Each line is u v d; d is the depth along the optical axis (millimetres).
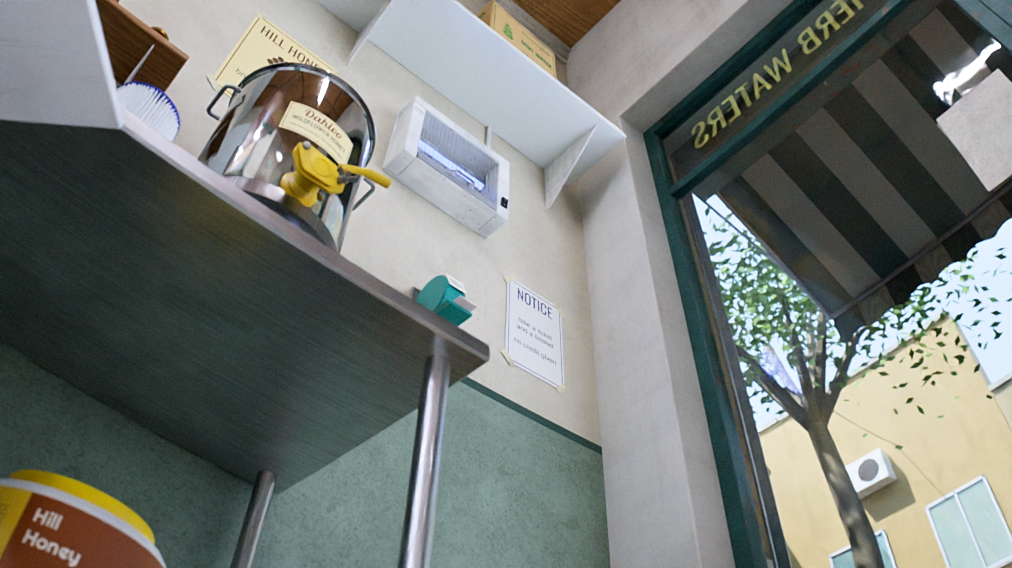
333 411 996
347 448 1040
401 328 901
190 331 936
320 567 1080
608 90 3079
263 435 1042
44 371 1016
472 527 1342
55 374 1026
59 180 828
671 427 1644
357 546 1155
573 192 2714
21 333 980
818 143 3430
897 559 9352
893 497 10154
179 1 1924
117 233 860
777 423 13078
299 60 2119
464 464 1457
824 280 3544
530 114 2577
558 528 1479
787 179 3521
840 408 12171
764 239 3628
